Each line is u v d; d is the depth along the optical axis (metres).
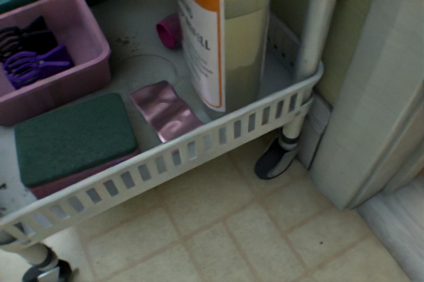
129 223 0.437
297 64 0.319
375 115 0.309
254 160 0.482
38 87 0.320
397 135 0.313
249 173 0.472
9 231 0.262
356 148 0.354
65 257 0.415
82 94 0.362
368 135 0.329
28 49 0.371
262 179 0.452
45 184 0.291
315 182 0.456
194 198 0.454
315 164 0.436
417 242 0.414
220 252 0.417
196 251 0.418
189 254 0.416
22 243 0.282
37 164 0.291
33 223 0.270
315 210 0.443
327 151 0.398
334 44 0.338
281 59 0.385
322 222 0.435
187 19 0.283
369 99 0.303
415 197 0.444
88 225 0.436
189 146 0.336
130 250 0.419
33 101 0.336
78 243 0.424
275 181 0.465
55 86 0.335
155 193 0.458
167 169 0.309
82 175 0.299
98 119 0.315
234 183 0.465
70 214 0.286
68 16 0.410
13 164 0.328
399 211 0.435
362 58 0.287
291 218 0.438
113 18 0.436
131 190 0.305
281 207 0.446
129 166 0.274
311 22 0.276
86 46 0.406
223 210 0.445
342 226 0.431
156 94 0.367
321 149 0.408
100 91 0.374
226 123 0.301
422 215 0.431
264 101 0.303
